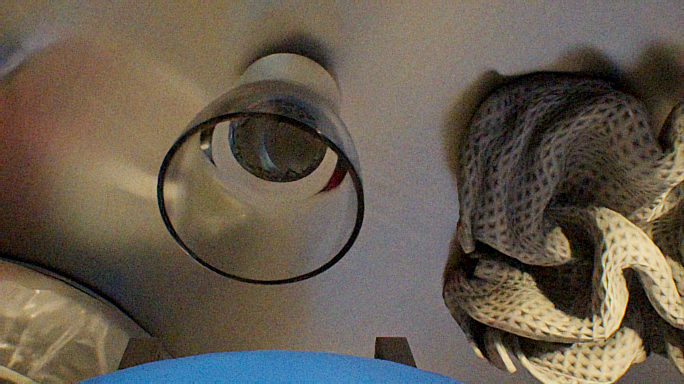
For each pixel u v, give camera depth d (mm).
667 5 241
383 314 325
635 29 247
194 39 256
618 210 279
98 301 276
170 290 324
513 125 252
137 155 284
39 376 207
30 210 302
